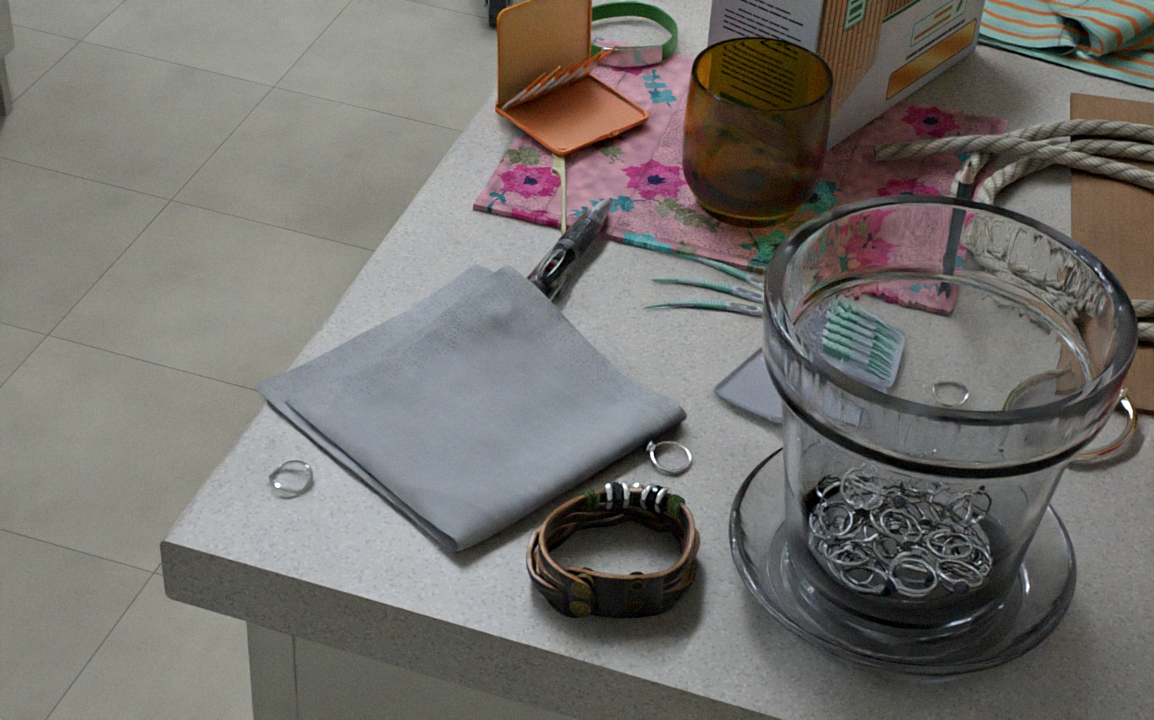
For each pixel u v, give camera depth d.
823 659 0.884
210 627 2.096
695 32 1.298
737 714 0.863
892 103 1.231
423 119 2.865
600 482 0.963
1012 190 1.176
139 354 2.429
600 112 1.203
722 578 0.918
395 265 1.088
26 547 2.172
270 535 0.924
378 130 2.836
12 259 2.560
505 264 1.094
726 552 0.931
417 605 0.895
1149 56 1.299
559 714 0.902
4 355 2.415
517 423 0.987
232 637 2.087
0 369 2.395
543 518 0.942
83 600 2.117
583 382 1.013
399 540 0.926
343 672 0.933
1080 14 1.303
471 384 1.007
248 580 0.916
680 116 1.213
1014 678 0.882
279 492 0.946
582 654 0.878
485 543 0.927
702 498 0.959
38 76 2.893
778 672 0.876
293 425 0.983
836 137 1.189
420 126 2.851
